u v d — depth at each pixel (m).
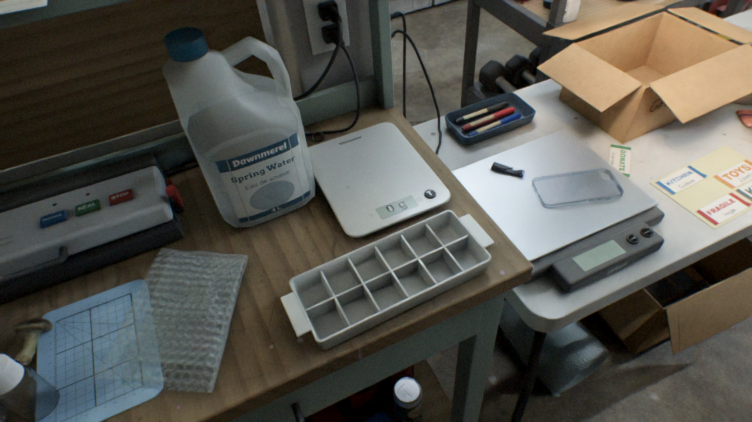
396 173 0.775
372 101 0.930
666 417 1.383
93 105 0.854
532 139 1.088
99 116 0.870
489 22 3.002
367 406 1.175
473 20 1.527
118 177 0.718
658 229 0.897
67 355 0.605
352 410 1.142
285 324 0.621
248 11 0.864
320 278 0.653
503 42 2.831
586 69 1.020
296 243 0.711
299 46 0.834
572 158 0.980
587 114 1.119
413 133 0.870
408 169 0.780
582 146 1.003
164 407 0.557
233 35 0.880
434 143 1.097
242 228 0.736
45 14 0.478
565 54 1.062
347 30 0.848
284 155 0.672
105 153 0.916
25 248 0.634
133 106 0.885
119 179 0.715
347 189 0.756
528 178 0.948
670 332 1.330
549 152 0.996
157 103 0.900
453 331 0.710
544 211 0.888
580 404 1.417
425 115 2.397
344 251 0.696
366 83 0.898
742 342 1.522
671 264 0.848
